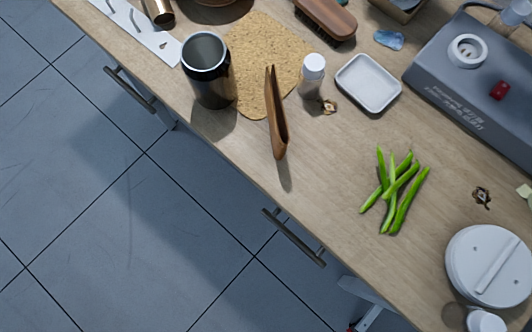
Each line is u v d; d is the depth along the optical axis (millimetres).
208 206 1368
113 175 1405
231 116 549
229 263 1313
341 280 1230
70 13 601
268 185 520
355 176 521
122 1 602
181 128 1451
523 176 518
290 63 566
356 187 517
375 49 575
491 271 440
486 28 515
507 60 502
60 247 1337
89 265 1319
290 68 563
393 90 549
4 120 1472
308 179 521
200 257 1320
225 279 1299
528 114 481
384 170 493
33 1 1620
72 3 606
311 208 511
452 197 511
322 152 532
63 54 1548
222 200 1373
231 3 601
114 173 1407
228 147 536
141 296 1288
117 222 1357
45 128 1460
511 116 480
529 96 487
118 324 1265
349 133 539
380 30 581
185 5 602
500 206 507
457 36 513
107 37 588
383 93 550
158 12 555
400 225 487
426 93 538
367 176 521
